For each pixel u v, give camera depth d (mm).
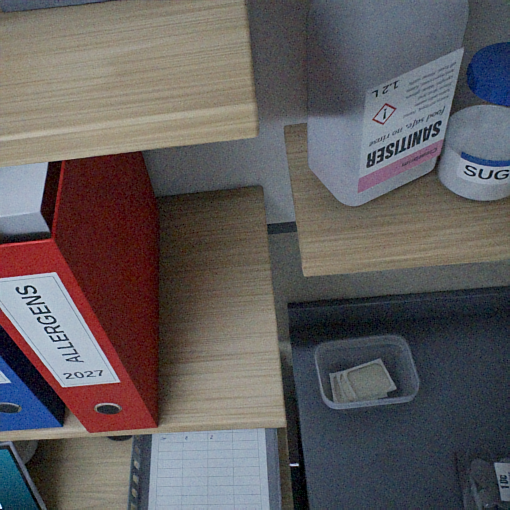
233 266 711
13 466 964
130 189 609
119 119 292
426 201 598
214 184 785
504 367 941
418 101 497
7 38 355
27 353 476
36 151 307
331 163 556
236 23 324
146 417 584
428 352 977
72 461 1131
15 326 442
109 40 335
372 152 520
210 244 737
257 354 637
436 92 499
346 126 500
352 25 447
